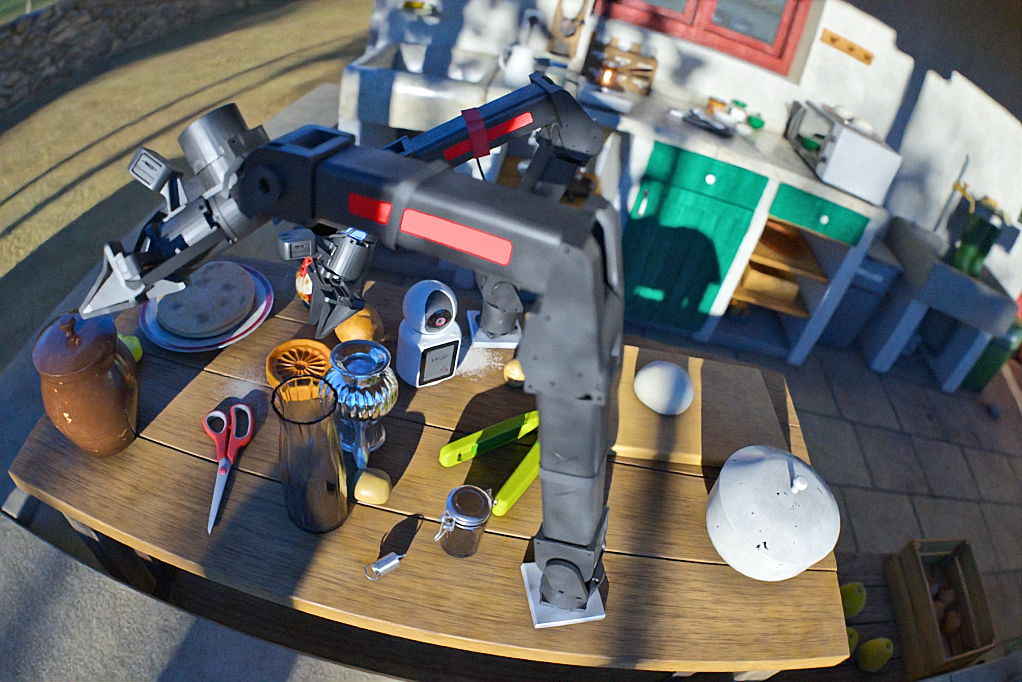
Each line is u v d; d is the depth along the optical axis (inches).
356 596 23.28
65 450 24.00
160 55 191.42
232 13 278.11
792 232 97.61
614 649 23.52
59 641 20.58
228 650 24.60
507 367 34.54
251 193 15.63
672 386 33.94
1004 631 55.51
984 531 72.65
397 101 72.92
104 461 24.46
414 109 73.59
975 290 84.03
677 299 90.53
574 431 17.26
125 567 30.39
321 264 29.92
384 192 14.58
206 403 29.27
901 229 94.47
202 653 23.92
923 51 73.34
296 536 24.81
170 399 28.77
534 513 28.70
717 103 86.06
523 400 34.62
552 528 20.59
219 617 40.46
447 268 92.37
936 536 70.67
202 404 29.14
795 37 84.28
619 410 34.27
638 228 82.87
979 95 74.87
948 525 72.84
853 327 101.20
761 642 24.46
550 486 19.17
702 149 73.04
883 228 100.24
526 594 25.10
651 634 24.35
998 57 67.44
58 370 19.92
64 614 22.00
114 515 22.45
